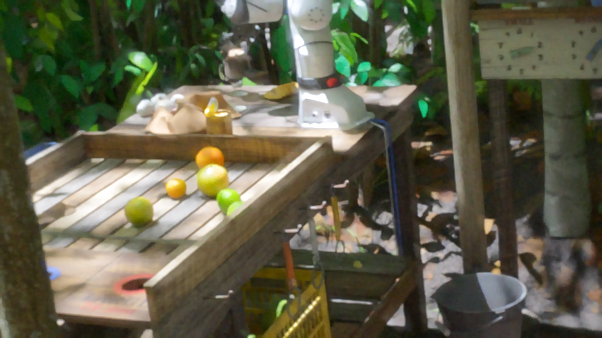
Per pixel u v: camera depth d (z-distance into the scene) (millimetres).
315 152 3033
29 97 4862
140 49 4842
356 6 3993
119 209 3018
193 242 2734
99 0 4902
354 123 3357
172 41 6510
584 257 4053
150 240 2777
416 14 4695
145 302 2451
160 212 2956
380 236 4410
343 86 3398
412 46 6822
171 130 3446
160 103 3675
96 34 4839
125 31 5830
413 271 3756
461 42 3556
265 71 7157
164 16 5604
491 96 3644
